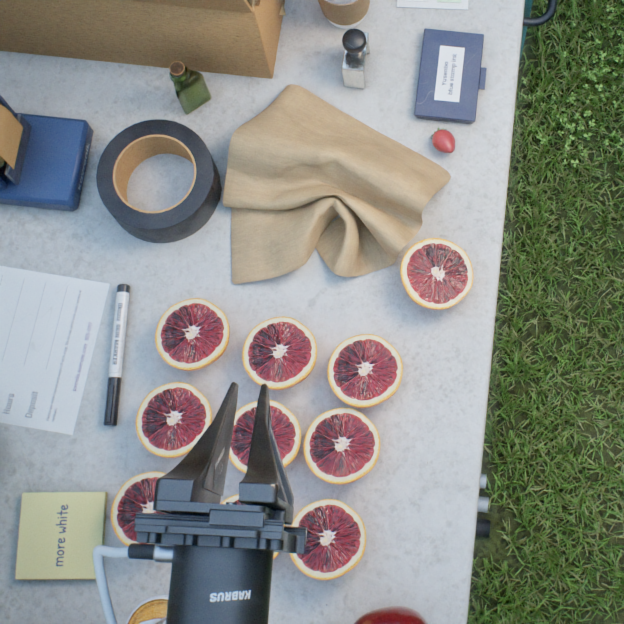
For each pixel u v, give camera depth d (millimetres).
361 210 1116
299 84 1213
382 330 1138
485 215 1171
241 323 1141
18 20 1149
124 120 1203
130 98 1210
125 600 1067
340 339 1135
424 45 1211
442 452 1103
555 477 1788
